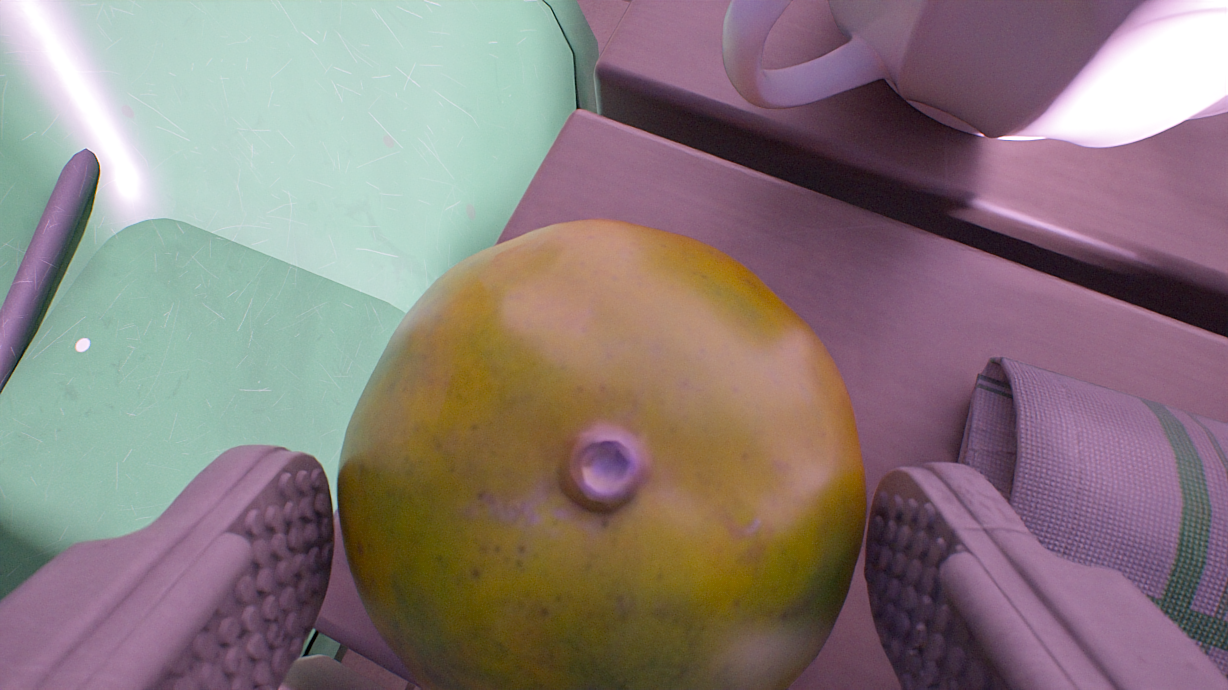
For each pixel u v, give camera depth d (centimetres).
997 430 13.2
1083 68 11.1
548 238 9.6
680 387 8.1
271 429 56.4
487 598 7.7
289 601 9.0
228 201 61.7
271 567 8.6
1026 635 6.4
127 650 6.0
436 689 8.8
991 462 13.0
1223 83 11.1
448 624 8.0
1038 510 11.2
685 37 17.9
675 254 9.5
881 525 9.9
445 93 47.5
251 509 8.1
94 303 61.1
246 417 56.8
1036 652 6.2
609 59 17.7
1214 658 11.0
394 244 58.1
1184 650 6.1
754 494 8.0
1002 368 13.8
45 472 56.0
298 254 61.1
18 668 5.6
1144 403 12.7
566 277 8.8
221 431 56.5
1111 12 10.0
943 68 12.9
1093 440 11.7
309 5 47.4
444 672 8.4
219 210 62.2
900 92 14.6
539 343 8.1
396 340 9.7
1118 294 16.5
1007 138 16.2
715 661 7.8
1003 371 13.8
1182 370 14.3
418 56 46.7
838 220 15.8
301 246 60.8
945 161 16.2
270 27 49.7
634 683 7.7
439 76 47.0
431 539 8.0
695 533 7.6
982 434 13.2
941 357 14.6
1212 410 14.0
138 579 6.7
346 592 13.6
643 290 8.7
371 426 8.9
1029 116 12.7
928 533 8.5
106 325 60.3
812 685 12.6
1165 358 14.4
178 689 6.7
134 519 54.3
